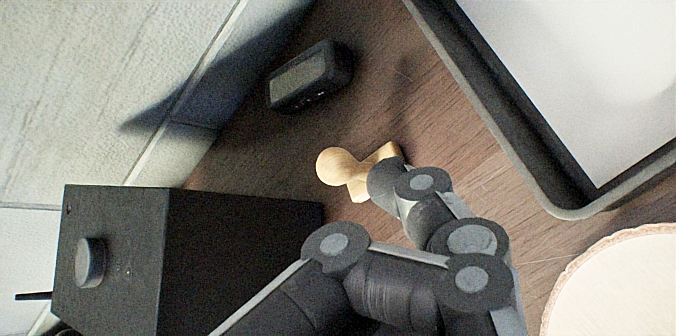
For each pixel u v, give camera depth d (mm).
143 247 396
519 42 362
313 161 518
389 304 105
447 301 96
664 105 291
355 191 447
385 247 114
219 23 523
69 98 529
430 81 421
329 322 109
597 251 304
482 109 316
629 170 303
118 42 496
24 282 784
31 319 891
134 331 393
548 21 348
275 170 563
